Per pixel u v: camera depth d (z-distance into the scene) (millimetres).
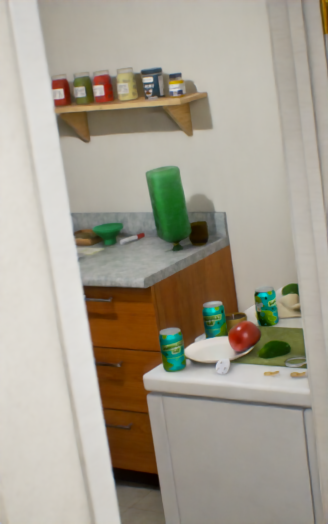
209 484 3093
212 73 4277
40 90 1523
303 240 2453
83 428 1616
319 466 2600
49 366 1566
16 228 1503
